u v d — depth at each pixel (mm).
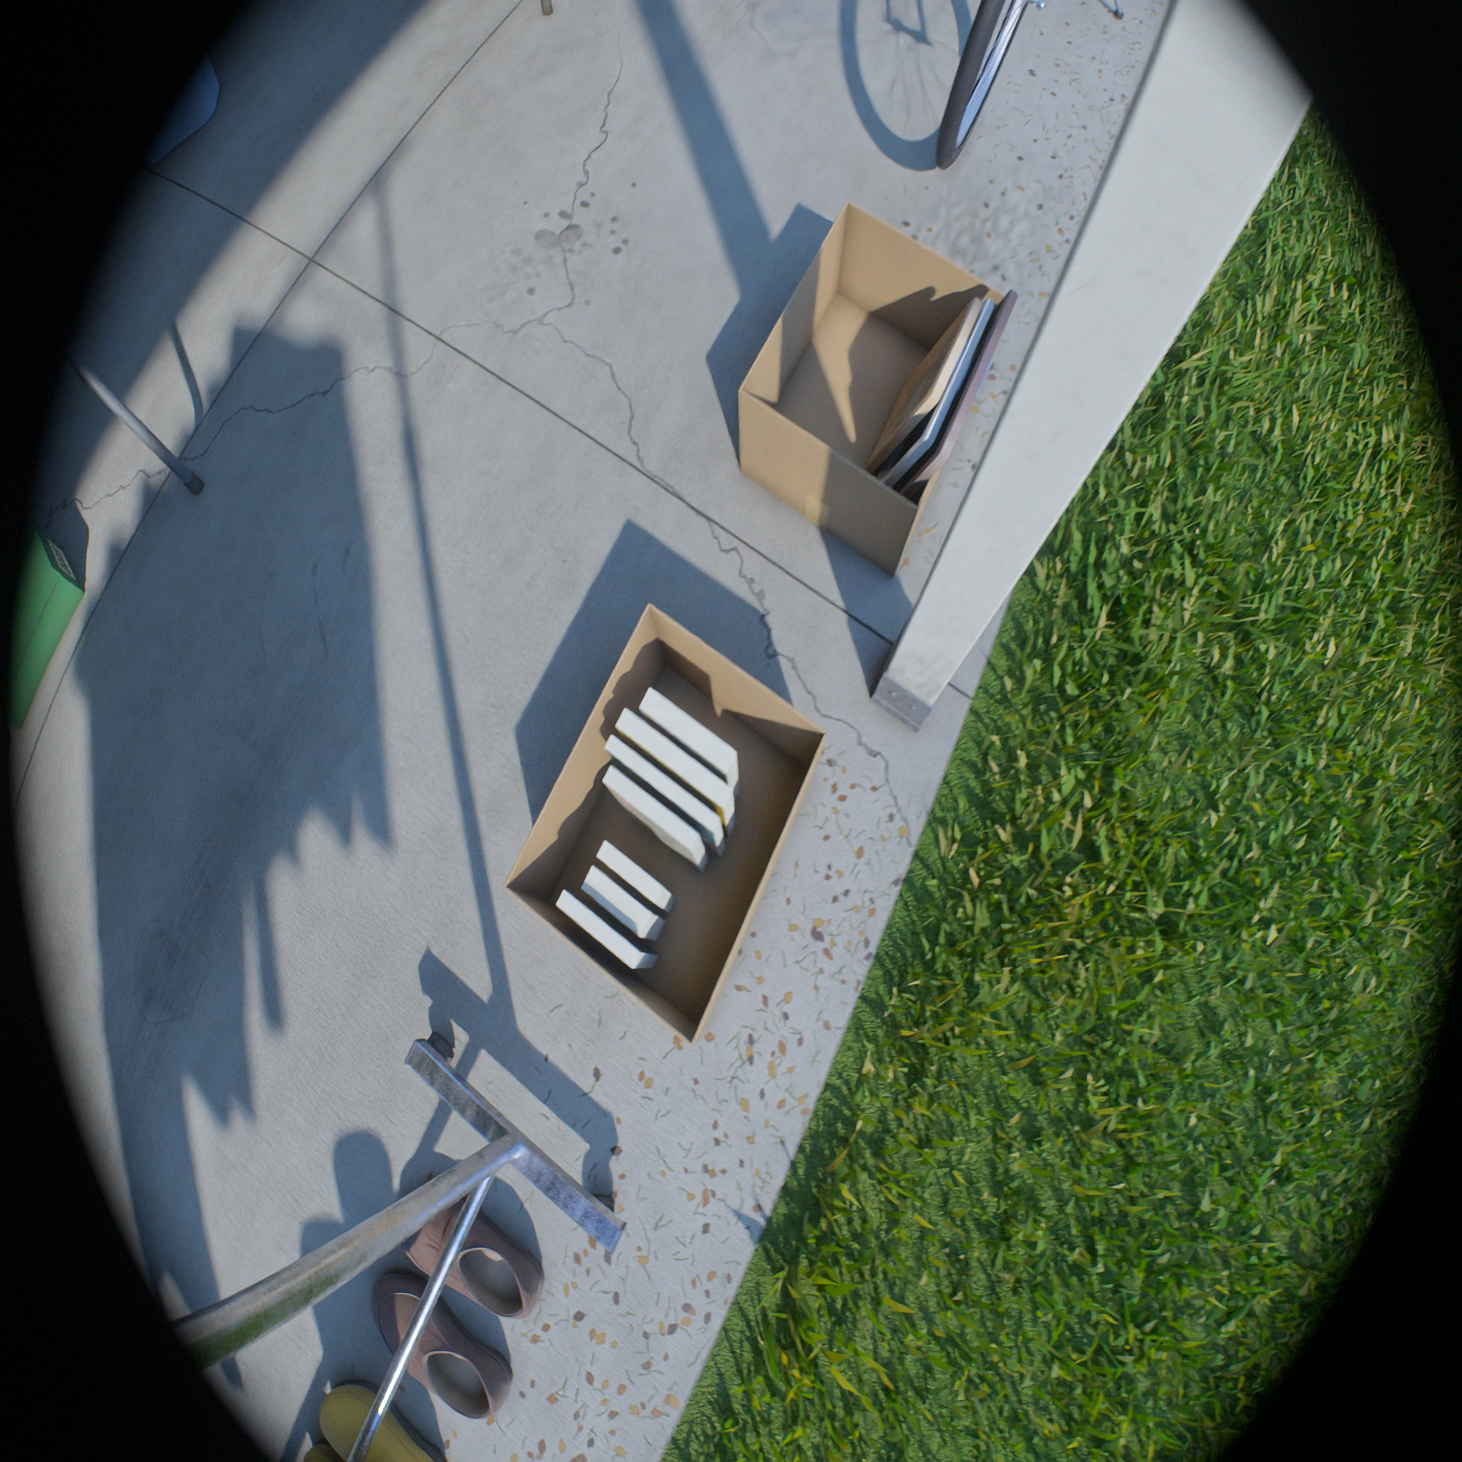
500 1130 959
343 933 1126
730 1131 1052
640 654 1072
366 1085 1067
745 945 1118
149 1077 1060
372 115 1605
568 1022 1092
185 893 1140
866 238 1271
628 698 1102
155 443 1199
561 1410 953
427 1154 1043
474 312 1430
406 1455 870
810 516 1288
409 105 1608
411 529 1306
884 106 1571
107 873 1147
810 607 1258
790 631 1248
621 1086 1069
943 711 1209
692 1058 1078
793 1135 1050
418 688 1229
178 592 1285
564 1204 935
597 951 1010
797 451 1163
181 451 1369
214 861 1155
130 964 1108
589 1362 971
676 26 1654
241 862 1154
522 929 1127
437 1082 974
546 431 1354
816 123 1556
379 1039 1085
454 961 1115
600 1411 954
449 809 1176
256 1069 1070
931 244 1462
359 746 1204
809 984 1103
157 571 1298
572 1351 975
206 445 1369
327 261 1483
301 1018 1092
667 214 1487
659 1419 951
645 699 966
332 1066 1074
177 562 1302
